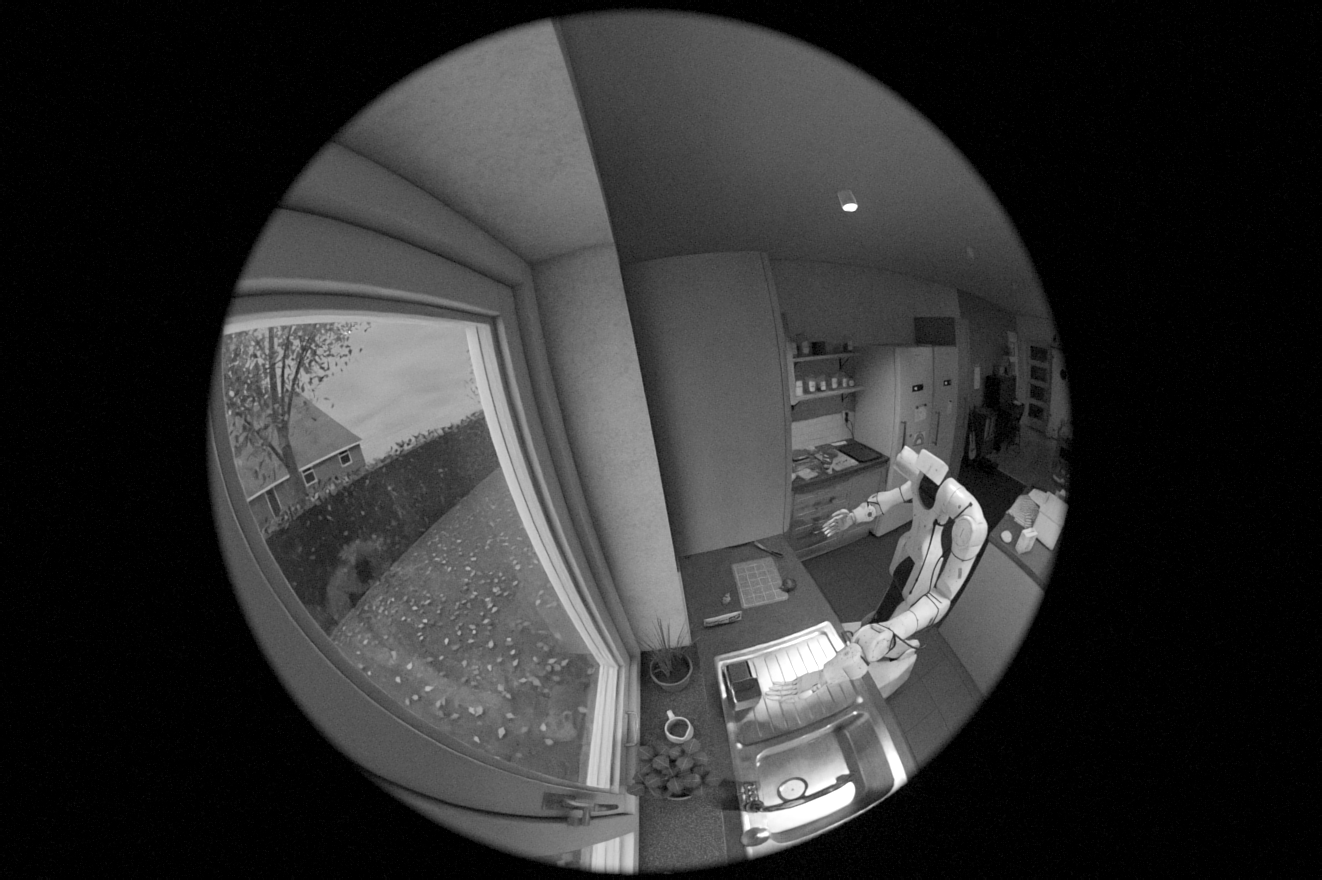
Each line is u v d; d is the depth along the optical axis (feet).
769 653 2.462
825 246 4.790
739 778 1.047
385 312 0.515
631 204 3.057
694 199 3.055
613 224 3.621
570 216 0.991
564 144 0.495
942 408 5.102
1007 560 1.275
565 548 1.573
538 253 1.306
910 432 5.363
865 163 1.364
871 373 6.063
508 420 1.294
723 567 4.174
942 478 1.583
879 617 2.498
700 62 0.560
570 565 1.615
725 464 2.025
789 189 2.546
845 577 5.764
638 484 1.859
